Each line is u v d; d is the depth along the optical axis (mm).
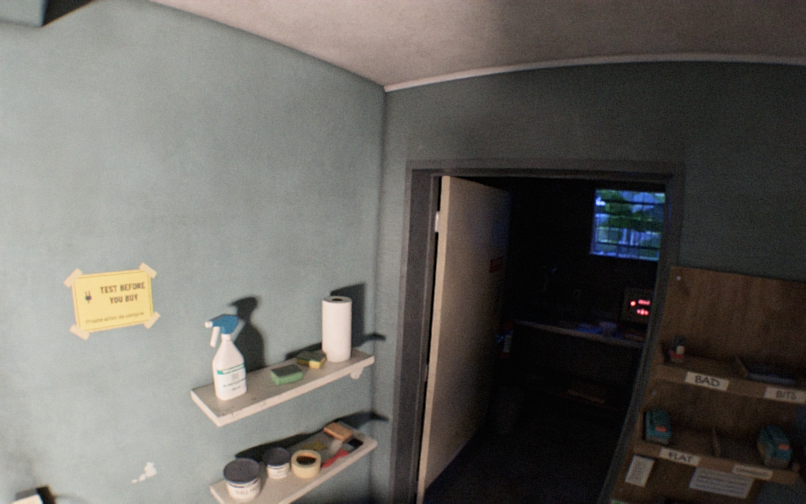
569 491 2038
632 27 752
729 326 795
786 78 633
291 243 1220
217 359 915
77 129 628
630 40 822
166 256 866
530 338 3842
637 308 2948
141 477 804
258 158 1067
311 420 1379
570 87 1050
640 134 934
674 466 882
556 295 3674
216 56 886
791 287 677
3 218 517
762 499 691
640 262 3115
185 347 931
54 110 574
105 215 718
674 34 724
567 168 1085
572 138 1068
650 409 942
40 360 598
